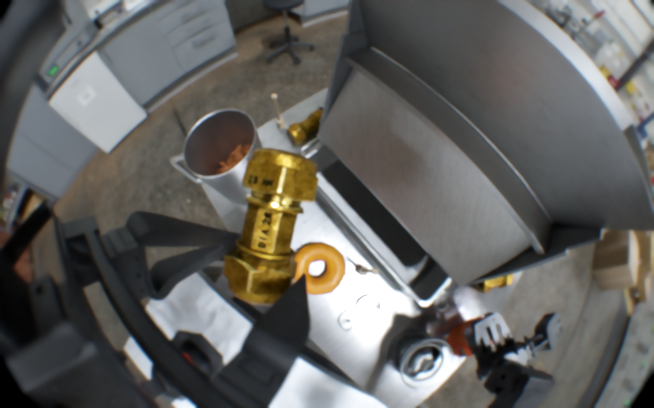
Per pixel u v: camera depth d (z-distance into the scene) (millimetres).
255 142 314
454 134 199
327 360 727
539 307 978
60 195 1100
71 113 771
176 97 1555
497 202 204
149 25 908
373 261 409
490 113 163
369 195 457
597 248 1090
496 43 99
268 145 498
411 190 275
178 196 1220
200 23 1208
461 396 785
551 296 999
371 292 386
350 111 295
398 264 405
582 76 54
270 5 1206
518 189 179
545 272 1078
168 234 88
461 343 287
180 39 1193
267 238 122
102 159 1307
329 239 423
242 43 1850
